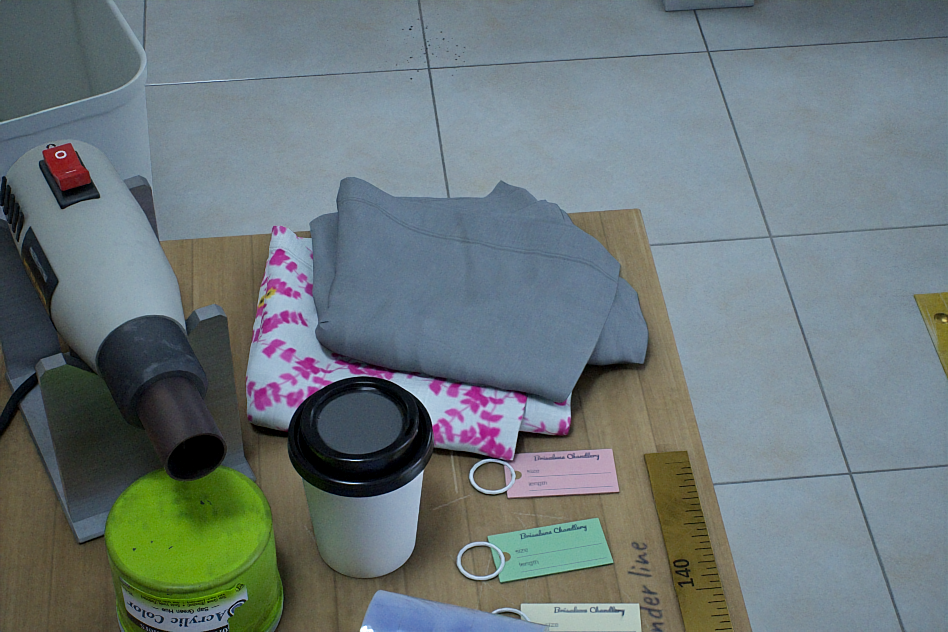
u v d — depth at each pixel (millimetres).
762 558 2238
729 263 2617
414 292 1234
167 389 1000
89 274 1042
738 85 2914
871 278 2596
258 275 1299
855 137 2822
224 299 1282
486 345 1193
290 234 1285
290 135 2817
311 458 1045
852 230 2670
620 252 1319
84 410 1076
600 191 2727
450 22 3032
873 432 2387
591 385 1225
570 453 1179
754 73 2937
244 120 2843
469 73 2933
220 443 999
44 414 1198
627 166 2769
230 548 1026
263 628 1066
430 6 3064
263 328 1218
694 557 1119
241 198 2711
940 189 2735
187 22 3027
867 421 2401
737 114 2861
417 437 1052
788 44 2994
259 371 1188
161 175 2748
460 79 2921
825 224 2677
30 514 1143
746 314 2542
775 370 2466
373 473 1037
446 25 3025
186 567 1017
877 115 2862
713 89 2906
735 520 2281
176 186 2730
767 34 3013
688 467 1170
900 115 2862
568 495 1156
